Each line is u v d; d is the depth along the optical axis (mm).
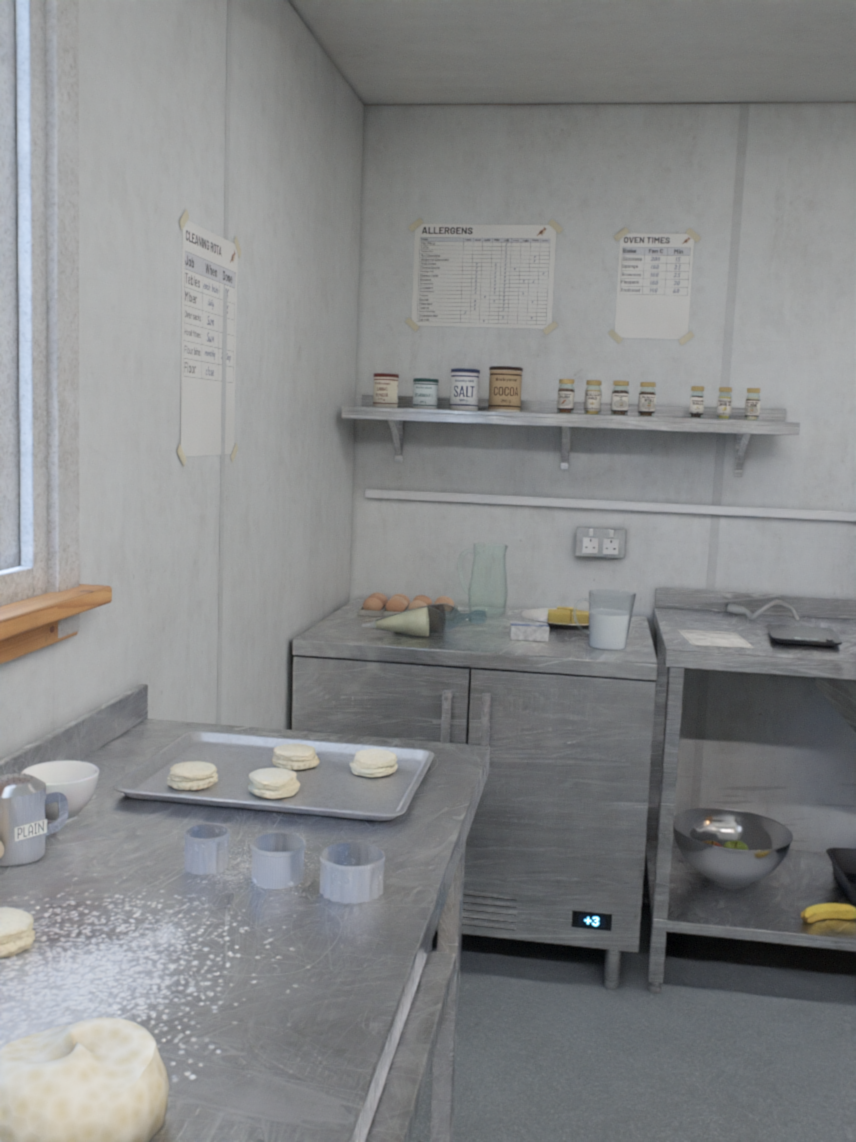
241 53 2196
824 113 3075
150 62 1776
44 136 1462
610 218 3197
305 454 2842
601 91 3053
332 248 2995
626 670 2640
